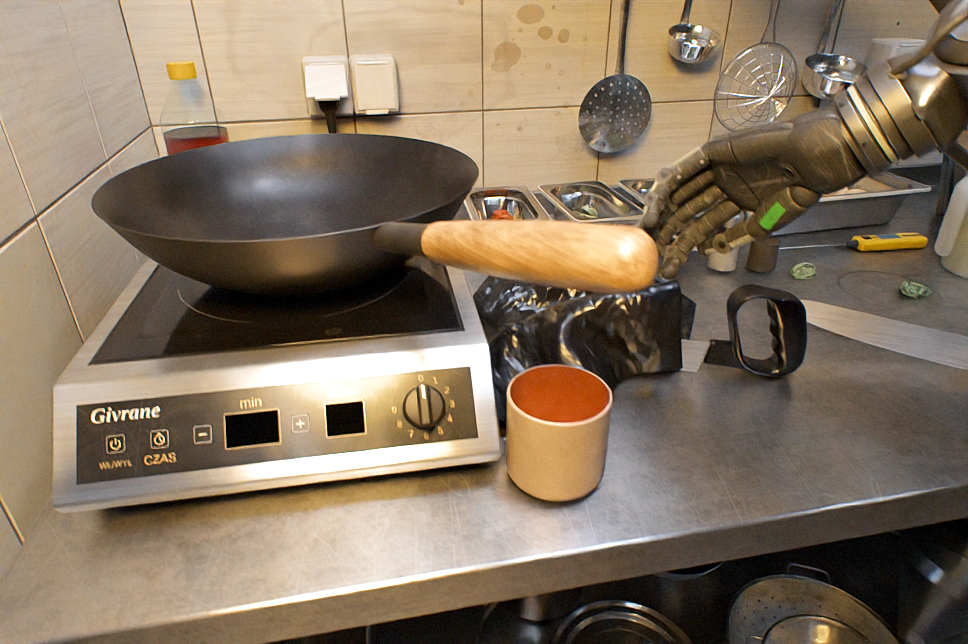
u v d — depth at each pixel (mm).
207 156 680
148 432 457
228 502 489
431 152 688
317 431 471
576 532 460
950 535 1112
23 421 511
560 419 536
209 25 861
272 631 422
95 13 746
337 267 485
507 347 623
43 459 535
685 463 523
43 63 607
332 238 452
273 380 475
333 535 459
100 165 718
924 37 1072
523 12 931
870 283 821
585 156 1057
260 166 711
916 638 1101
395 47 920
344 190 723
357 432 475
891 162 403
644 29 976
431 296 573
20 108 557
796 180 444
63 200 618
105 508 485
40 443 533
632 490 497
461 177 630
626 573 466
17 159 543
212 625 408
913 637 1103
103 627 396
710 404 594
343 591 419
